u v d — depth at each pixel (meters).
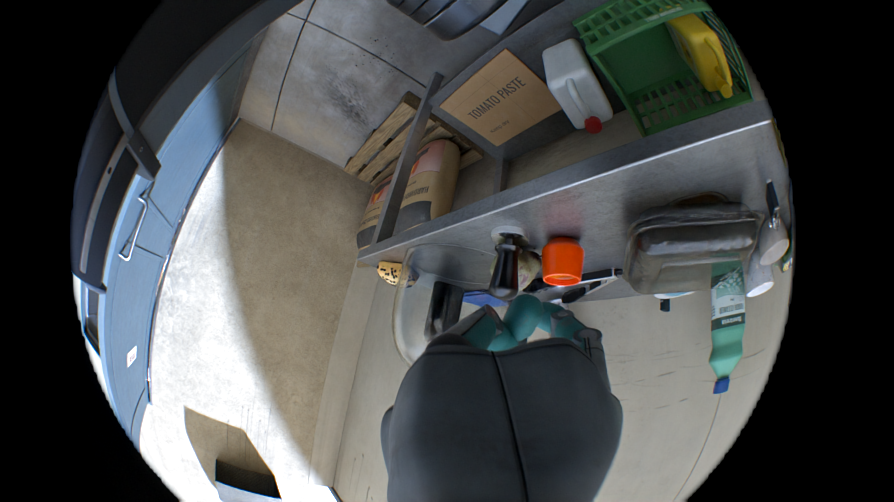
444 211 1.158
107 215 0.080
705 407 0.263
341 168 1.883
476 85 0.819
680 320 0.434
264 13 0.176
